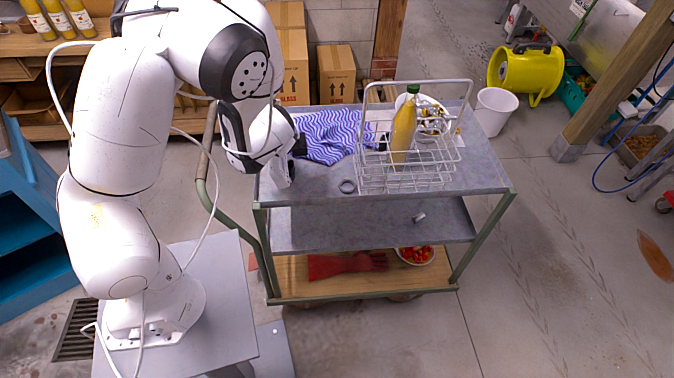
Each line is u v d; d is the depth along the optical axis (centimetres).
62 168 232.0
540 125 269.1
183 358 75.3
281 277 158.9
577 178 236.2
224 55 41.9
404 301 179.0
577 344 169.7
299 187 110.2
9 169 127.4
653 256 200.3
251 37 43.7
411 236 135.1
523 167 241.4
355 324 173.3
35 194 138.9
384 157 119.1
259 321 173.2
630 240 206.8
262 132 81.3
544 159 246.6
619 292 186.6
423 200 146.0
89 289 48.1
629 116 208.2
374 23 244.2
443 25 363.7
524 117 274.6
